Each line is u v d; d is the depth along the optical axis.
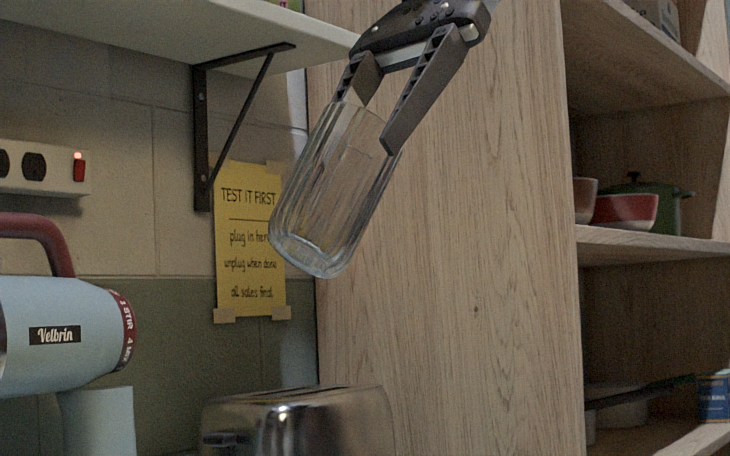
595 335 2.447
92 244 1.159
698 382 2.149
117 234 1.194
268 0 1.264
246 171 1.402
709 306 2.292
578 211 1.723
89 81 1.172
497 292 1.352
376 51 0.814
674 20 2.278
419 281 1.420
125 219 1.207
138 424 1.197
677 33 2.299
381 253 1.457
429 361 1.406
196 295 1.305
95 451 0.924
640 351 2.381
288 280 1.475
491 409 1.350
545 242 1.316
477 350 1.366
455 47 0.747
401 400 1.429
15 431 1.041
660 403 2.348
